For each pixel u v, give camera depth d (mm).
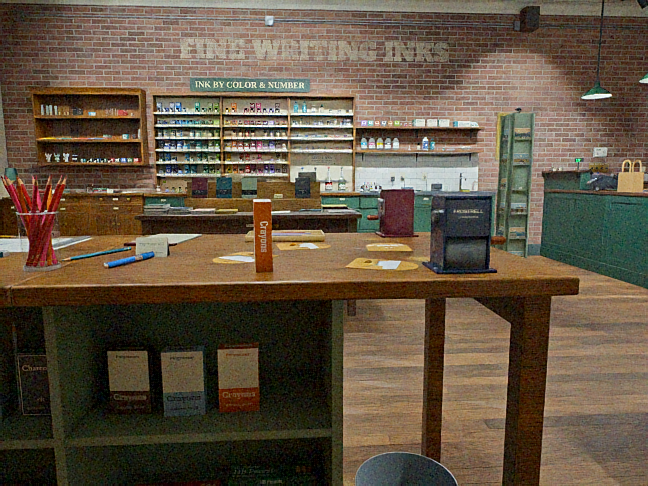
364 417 2036
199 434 786
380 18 5763
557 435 1889
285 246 1087
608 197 4919
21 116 5630
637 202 4506
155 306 1016
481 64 5921
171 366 829
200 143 5707
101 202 5511
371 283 740
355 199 5435
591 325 3299
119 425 812
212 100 5725
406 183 6027
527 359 809
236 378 849
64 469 773
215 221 3394
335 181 5944
